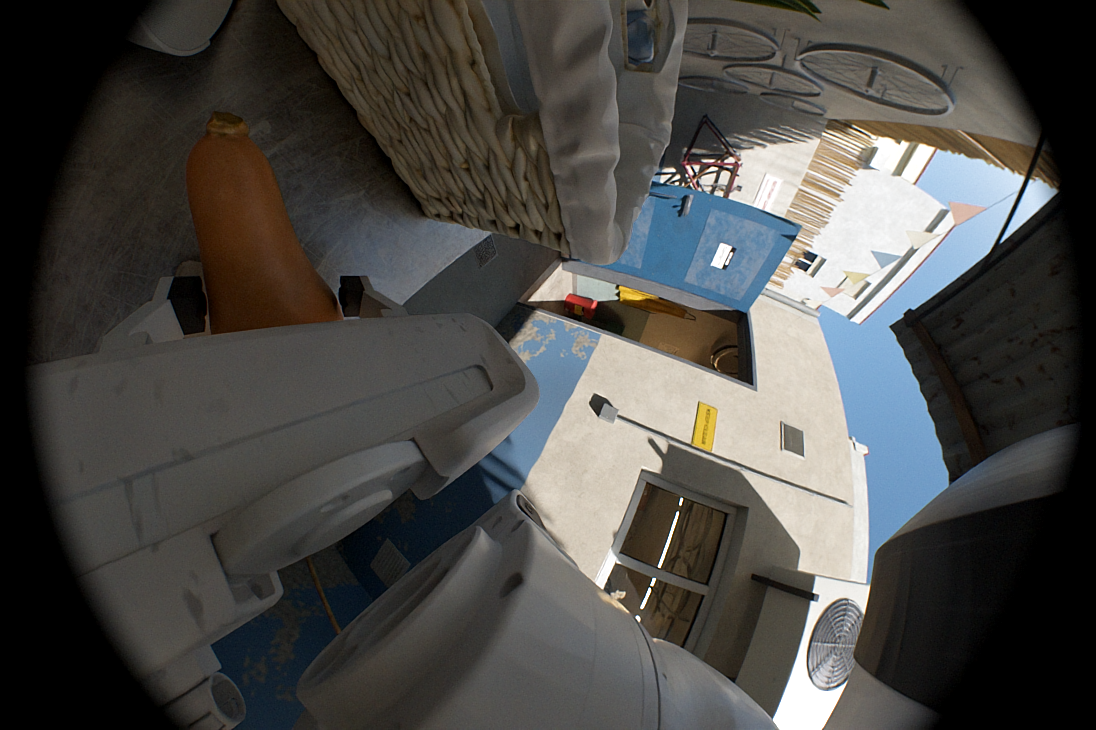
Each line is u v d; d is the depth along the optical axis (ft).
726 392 4.092
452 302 4.089
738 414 3.773
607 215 0.329
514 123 0.246
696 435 3.653
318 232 0.363
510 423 0.250
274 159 0.205
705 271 5.343
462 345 0.329
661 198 4.591
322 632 1.039
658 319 8.818
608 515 3.060
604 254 0.415
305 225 0.328
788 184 4.214
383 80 0.208
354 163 0.362
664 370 4.566
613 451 3.681
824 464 2.766
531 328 5.586
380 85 0.218
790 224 3.293
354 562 2.459
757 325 5.111
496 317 5.603
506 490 3.401
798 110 2.403
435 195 0.506
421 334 0.285
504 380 0.328
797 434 3.248
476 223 0.546
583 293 9.882
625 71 0.464
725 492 2.981
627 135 0.569
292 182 0.261
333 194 0.356
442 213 0.561
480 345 0.358
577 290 9.921
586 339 5.239
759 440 3.388
